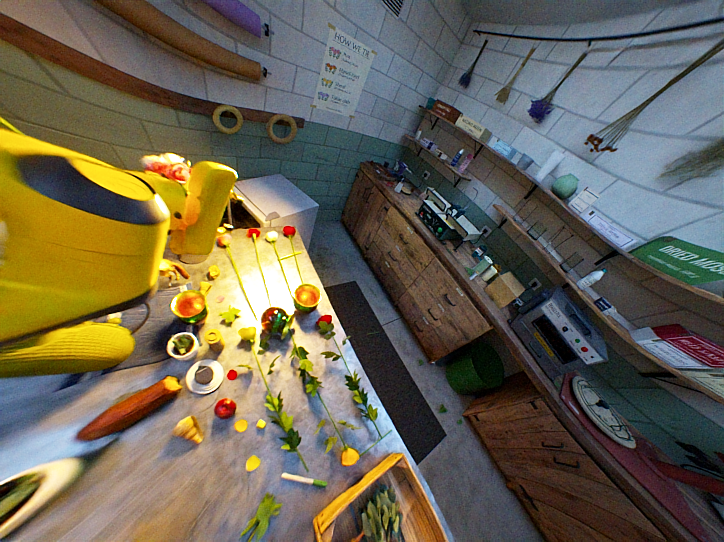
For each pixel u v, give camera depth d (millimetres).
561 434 1009
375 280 2388
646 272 1018
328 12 1114
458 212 1672
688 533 822
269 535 386
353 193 2458
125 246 185
